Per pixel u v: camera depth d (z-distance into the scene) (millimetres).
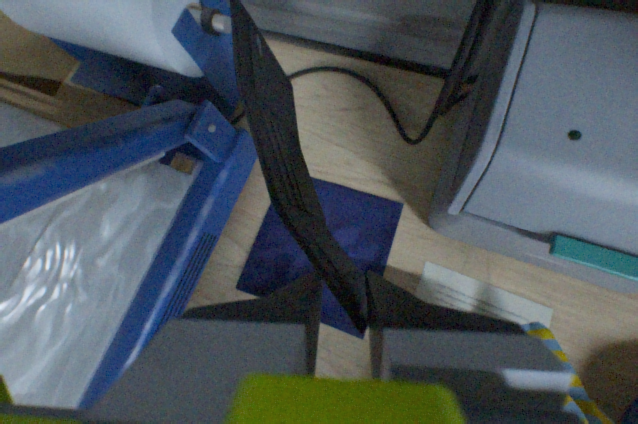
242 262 342
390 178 341
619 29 179
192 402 54
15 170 163
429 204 326
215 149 293
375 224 328
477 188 201
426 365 61
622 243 187
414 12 318
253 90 158
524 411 61
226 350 66
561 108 179
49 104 357
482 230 237
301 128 378
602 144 171
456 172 236
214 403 54
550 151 176
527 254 256
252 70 162
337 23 374
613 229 184
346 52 444
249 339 69
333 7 354
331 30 389
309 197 188
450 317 80
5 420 62
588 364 265
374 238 324
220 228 335
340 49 443
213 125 274
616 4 247
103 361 273
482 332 74
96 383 268
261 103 166
